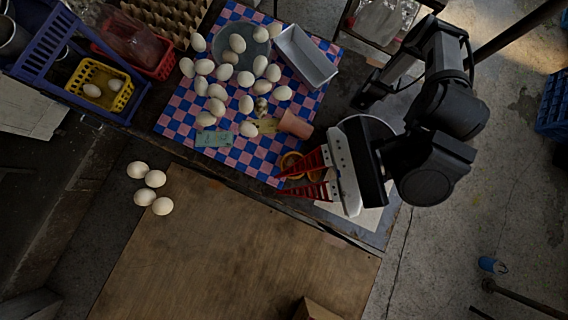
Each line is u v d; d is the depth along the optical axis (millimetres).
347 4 1351
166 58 775
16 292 1342
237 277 741
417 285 1604
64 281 1530
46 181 1347
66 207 1426
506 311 1594
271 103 843
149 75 817
